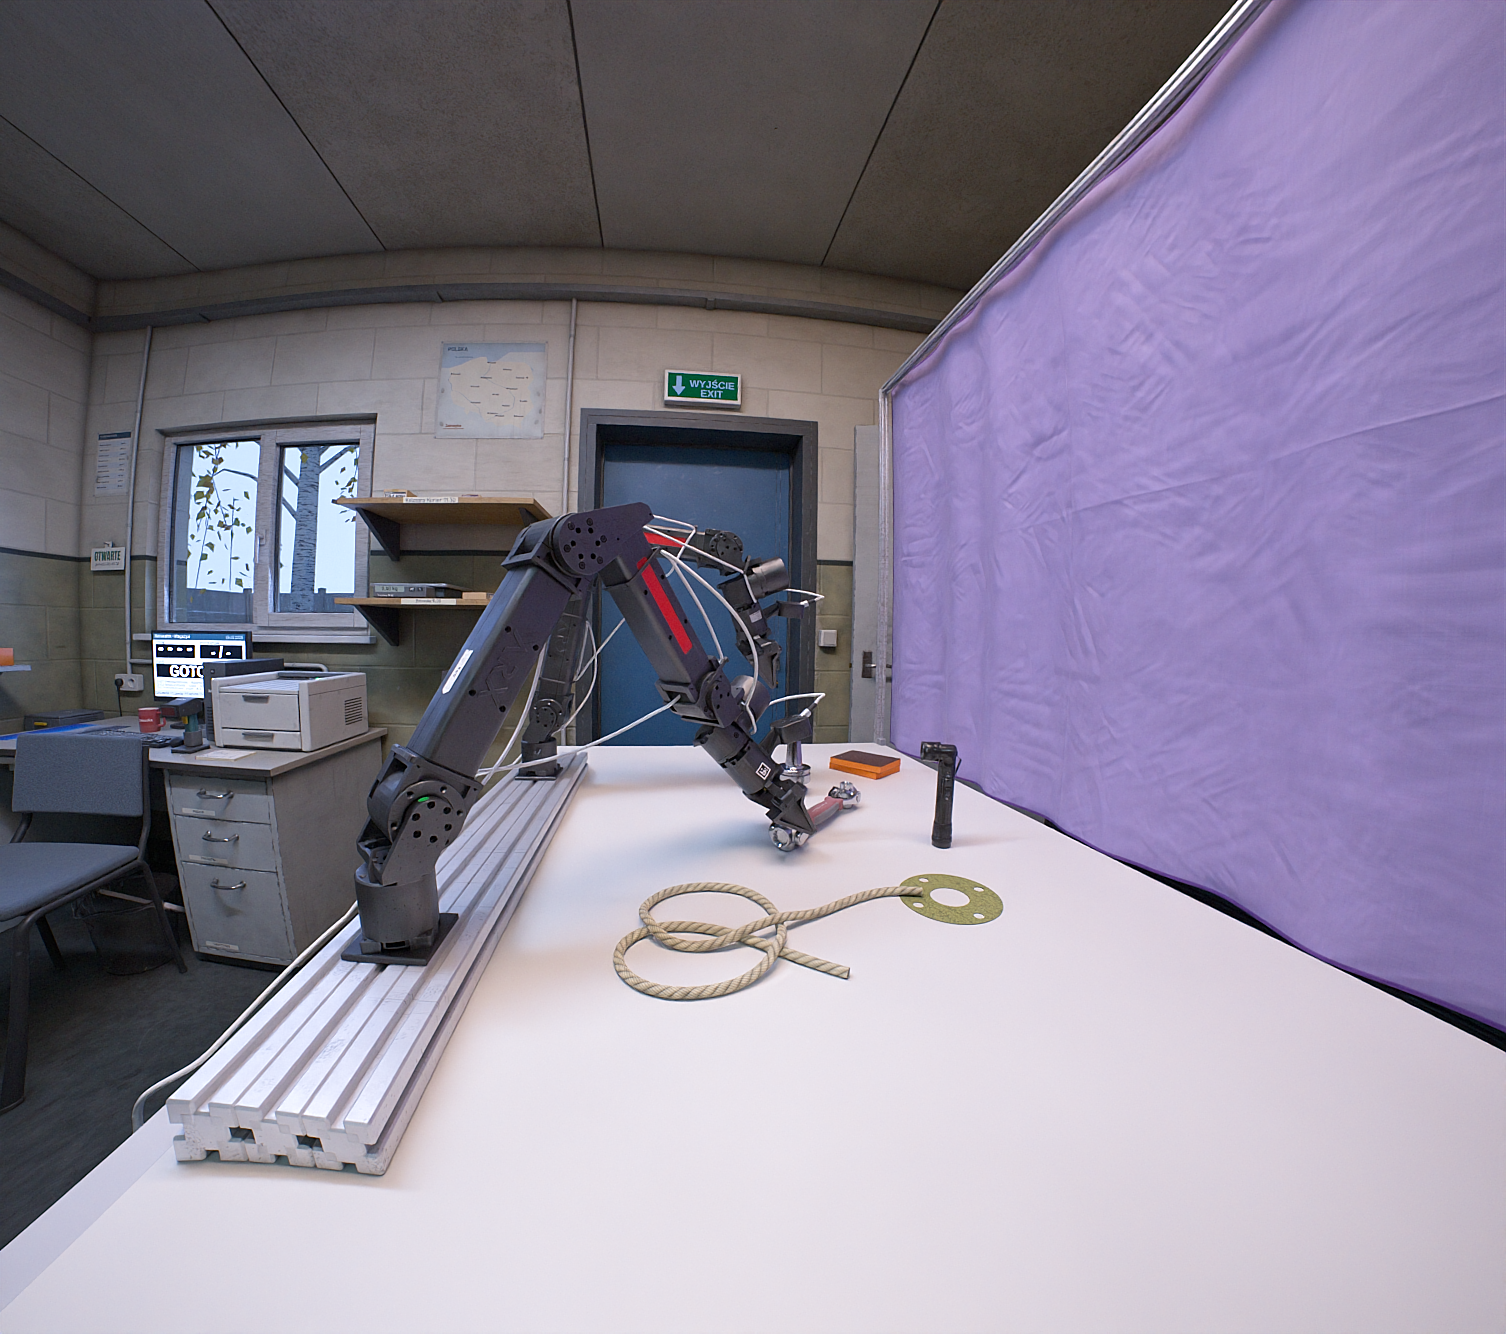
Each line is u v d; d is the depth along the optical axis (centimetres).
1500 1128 21.4
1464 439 27.5
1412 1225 17.7
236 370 186.4
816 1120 26.4
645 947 44.7
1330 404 34.6
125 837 174.7
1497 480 26.5
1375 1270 16.4
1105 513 64.1
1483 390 26.9
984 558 94.8
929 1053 31.4
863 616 205.2
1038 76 112.3
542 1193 20.9
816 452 217.6
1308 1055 24.9
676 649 56.5
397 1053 25.3
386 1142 21.2
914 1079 29.2
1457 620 27.8
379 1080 23.1
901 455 126.5
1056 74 110.7
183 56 104.1
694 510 233.7
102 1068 89.7
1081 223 62.5
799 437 219.2
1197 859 50.7
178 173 132.8
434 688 204.1
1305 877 36.5
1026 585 82.2
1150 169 50.2
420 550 200.9
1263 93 36.9
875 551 203.9
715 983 38.6
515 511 182.3
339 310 191.0
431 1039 29.4
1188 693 53.1
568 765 94.8
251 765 132.7
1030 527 81.1
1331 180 32.8
